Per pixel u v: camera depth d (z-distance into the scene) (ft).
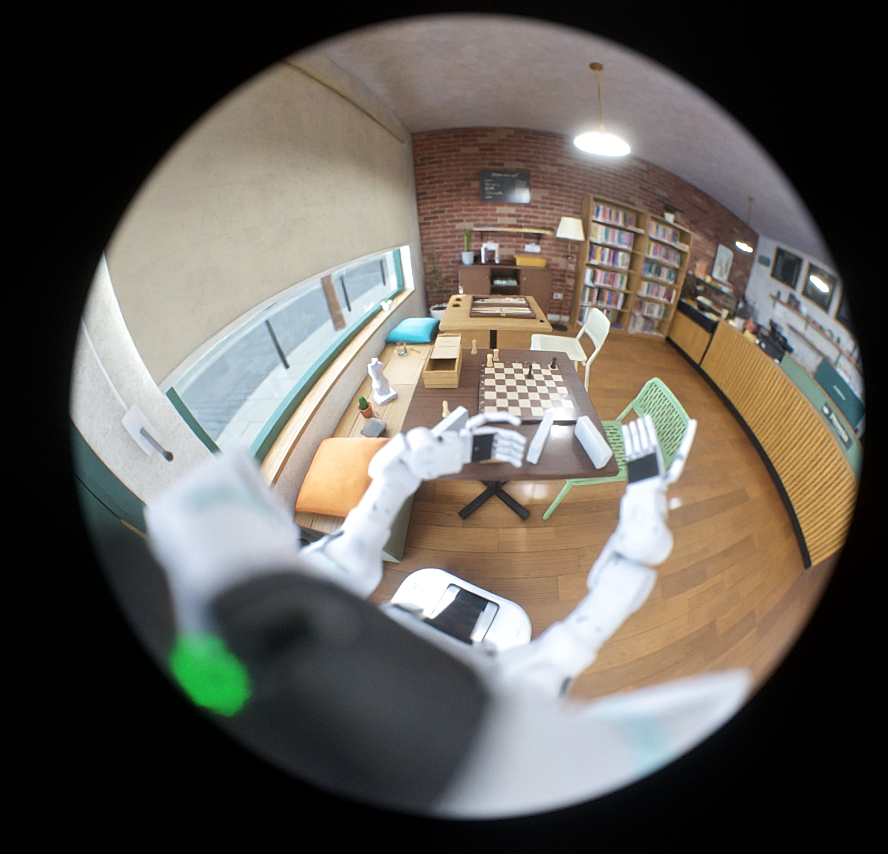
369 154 2.979
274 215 1.592
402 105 2.669
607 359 8.082
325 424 3.729
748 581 1.711
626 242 6.784
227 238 1.091
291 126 0.882
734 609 1.486
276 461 2.544
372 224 4.177
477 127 4.589
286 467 2.693
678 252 6.683
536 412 2.507
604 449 1.875
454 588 2.301
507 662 0.693
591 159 4.932
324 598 0.230
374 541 1.252
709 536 2.942
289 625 0.199
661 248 6.455
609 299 8.852
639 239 6.702
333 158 2.064
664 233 5.872
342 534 1.328
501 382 2.916
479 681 0.175
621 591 0.775
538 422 2.457
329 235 2.849
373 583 1.149
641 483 1.134
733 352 5.170
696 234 5.666
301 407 3.357
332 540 1.217
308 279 2.631
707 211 4.447
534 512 4.143
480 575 3.358
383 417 4.188
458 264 8.657
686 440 1.006
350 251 3.615
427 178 6.409
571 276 9.140
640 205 5.837
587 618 0.750
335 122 1.524
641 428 1.347
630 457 1.340
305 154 1.472
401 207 5.602
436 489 4.613
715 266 6.325
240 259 1.382
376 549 1.262
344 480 2.719
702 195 3.959
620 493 4.198
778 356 3.027
